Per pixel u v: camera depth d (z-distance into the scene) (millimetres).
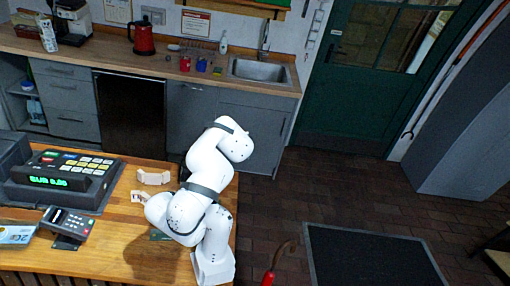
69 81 2470
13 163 1307
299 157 3310
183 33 2728
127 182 1389
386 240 2596
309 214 2709
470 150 2768
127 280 1065
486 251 2487
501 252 2503
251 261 2283
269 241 2445
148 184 1396
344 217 2746
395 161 3478
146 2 2624
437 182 3011
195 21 2660
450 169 2907
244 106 2505
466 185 3013
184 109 2558
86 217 1109
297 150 3400
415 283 2327
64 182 1173
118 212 1259
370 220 2755
